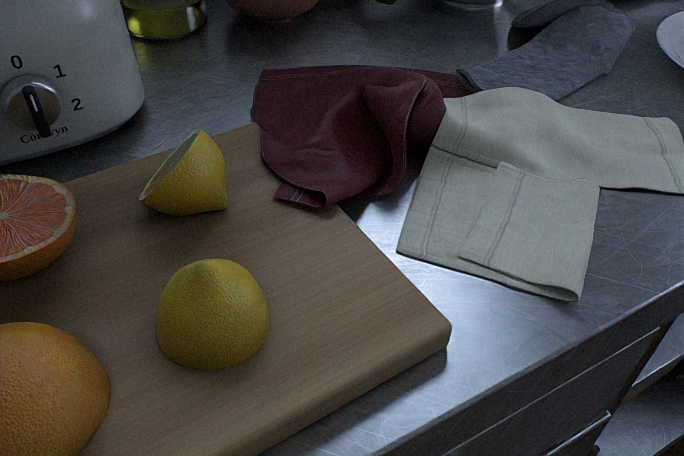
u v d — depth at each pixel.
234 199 0.397
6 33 0.387
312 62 0.582
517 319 0.354
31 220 0.329
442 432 0.316
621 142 0.487
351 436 0.297
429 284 0.372
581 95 0.549
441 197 0.432
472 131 0.453
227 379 0.296
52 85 0.411
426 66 0.582
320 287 0.342
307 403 0.288
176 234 0.371
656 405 1.123
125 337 0.313
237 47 0.601
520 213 0.418
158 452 0.267
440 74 0.566
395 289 0.342
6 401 0.245
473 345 0.339
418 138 0.459
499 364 0.330
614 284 0.377
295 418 0.285
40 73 0.410
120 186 0.404
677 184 0.450
